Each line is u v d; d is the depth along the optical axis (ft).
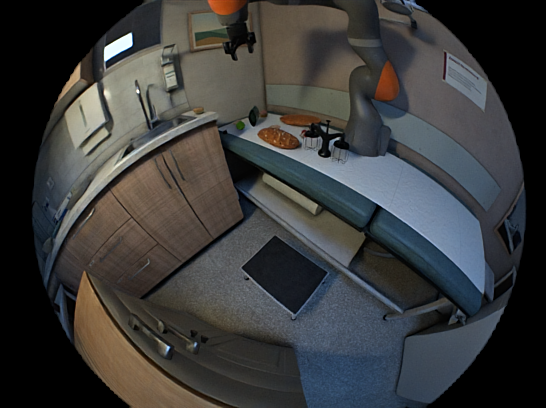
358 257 3.310
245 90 3.355
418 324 1.815
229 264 3.366
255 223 4.142
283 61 2.669
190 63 1.897
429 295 2.205
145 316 0.976
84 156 1.078
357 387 1.201
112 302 0.642
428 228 1.137
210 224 3.120
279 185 3.488
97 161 1.439
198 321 2.266
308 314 2.565
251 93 3.540
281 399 0.409
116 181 1.240
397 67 1.228
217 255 3.521
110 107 1.140
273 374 0.832
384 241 1.258
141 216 1.797
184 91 2.280
